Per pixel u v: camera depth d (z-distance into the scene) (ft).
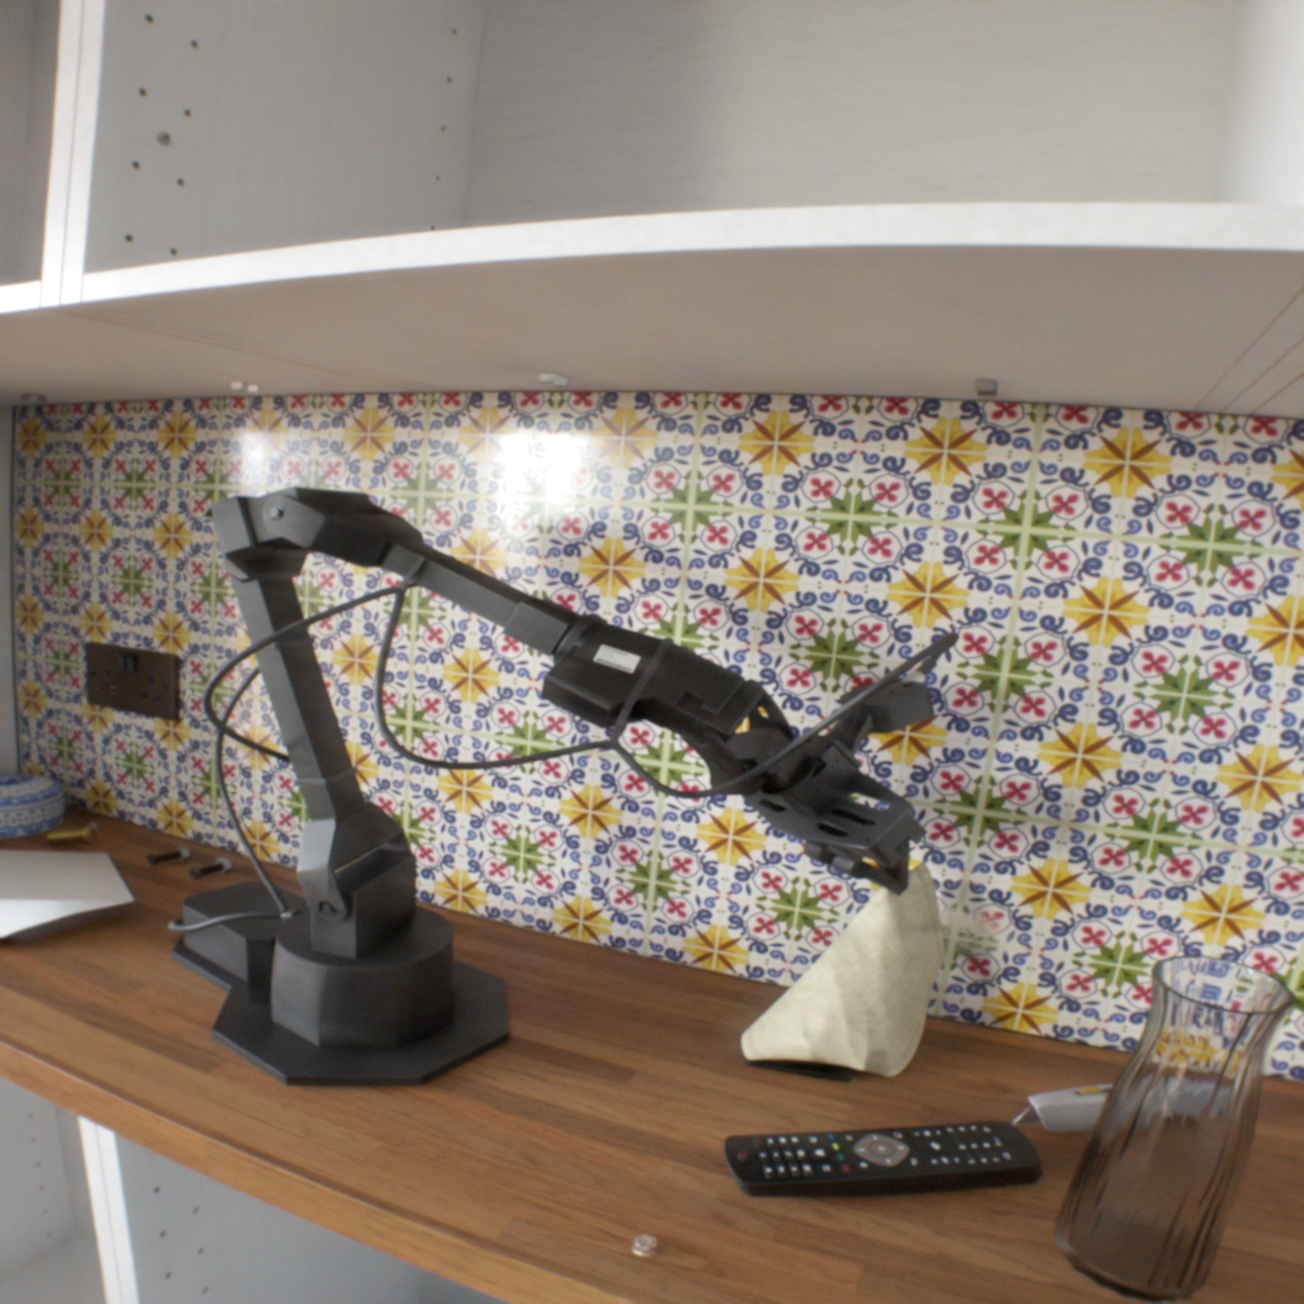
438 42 2.270
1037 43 1.933
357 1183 1.627
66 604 3.442
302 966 2.049
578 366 2.133
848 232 1.086
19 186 3.172
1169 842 2.151
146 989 2.262
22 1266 3.831
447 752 2.868
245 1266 2.344
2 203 3.131
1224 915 2.122
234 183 1.815
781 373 2.046
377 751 2.967
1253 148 1.432
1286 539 1.968
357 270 1.346
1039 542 2.172
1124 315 1.271
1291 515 1.956
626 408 2.501
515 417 2.625
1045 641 2.199
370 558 1.960
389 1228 1.561
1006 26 1.950
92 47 1.493
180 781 3.332
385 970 2.051
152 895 2.843
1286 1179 1.724
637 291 1.399
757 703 1.991
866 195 2.134
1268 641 2.012
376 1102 1.895
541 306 1.537
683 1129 1.882
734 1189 1.691
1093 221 0.984
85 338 1.942
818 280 1.261
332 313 1.652
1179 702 2.104
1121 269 1.062
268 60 1.810
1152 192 1.904
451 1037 2.143
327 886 2.030
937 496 2.244
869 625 2.350
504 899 2.872
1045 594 2.184
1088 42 1.894
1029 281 1.161
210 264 1.449
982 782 2.300
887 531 2.300
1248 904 2.098
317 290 1.472
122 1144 1.929
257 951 2.301
